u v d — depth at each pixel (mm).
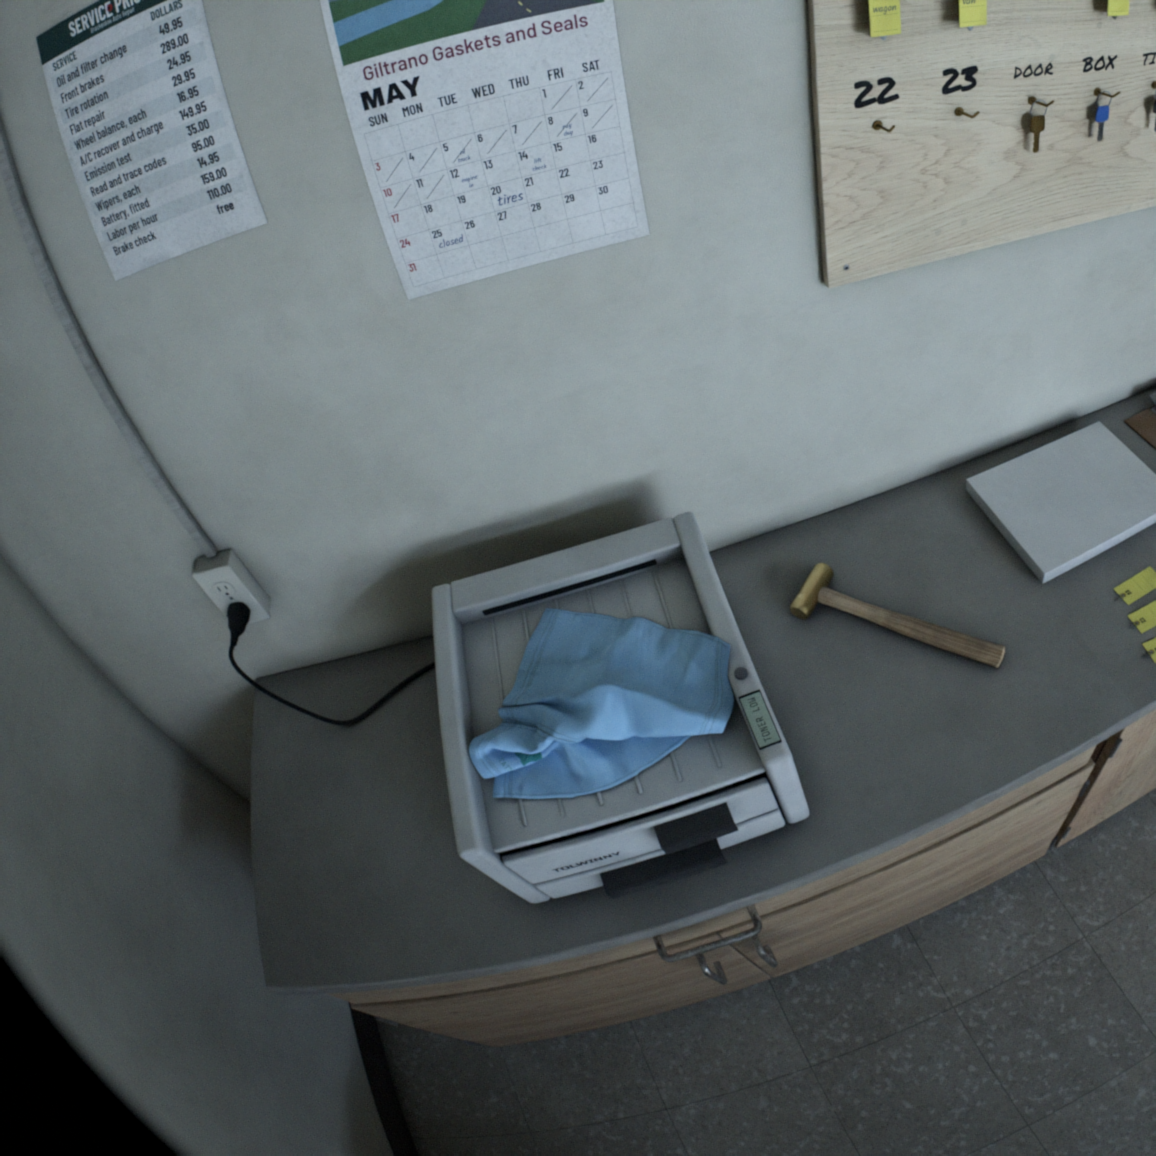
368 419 744
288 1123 387
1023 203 1003
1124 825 1399
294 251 615
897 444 1169
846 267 926
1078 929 1211
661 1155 777
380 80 584
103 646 645
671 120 750
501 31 620
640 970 774
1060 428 1330
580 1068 911
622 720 683
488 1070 856
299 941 518
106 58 412
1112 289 1210
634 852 649
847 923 988
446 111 632
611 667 744
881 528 1150
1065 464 1223
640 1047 975
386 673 875
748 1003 1083
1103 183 1051
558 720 657
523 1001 717
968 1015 1071
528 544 944
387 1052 814
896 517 1168
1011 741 858
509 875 583
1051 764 834
